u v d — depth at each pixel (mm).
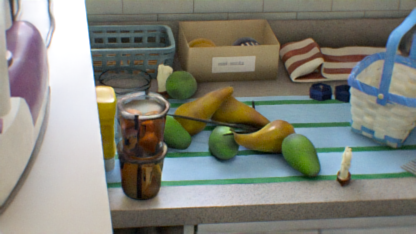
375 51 2423
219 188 1930
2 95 990
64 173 1045
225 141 1978
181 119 2049
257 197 1910
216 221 1897
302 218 1919
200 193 1914
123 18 2361
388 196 1932
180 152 2031
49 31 1311
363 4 2424
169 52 2254
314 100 2235
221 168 1988
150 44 2364
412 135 2126
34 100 1076
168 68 2202
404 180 1982
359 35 2449
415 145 2093
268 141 1995
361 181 1972
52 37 1311
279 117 2166
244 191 1926
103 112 1881
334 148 2069
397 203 1932
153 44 2365
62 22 1350
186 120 2046
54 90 1192
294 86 2289
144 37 2356
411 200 1933
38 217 979
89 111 1154
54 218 979
